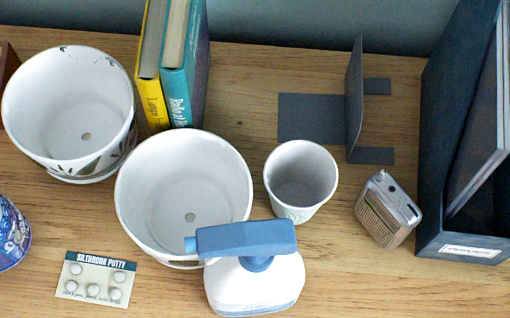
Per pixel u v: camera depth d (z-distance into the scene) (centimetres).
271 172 78.3
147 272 81.3
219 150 77.7
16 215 76.1
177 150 79.7
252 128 87.9
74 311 79.6
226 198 82.5
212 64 91.1
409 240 83.0
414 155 86.8
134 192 79.0
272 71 90.9
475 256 78.9
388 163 86.2
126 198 77.1
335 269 81.6
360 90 76.6
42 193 84.6
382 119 88.6
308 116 88.5
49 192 84.7
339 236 83.1
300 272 69.0
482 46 64.2
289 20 91.8
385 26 91.2
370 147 86.9
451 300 80.5
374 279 81.3
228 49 92.0
